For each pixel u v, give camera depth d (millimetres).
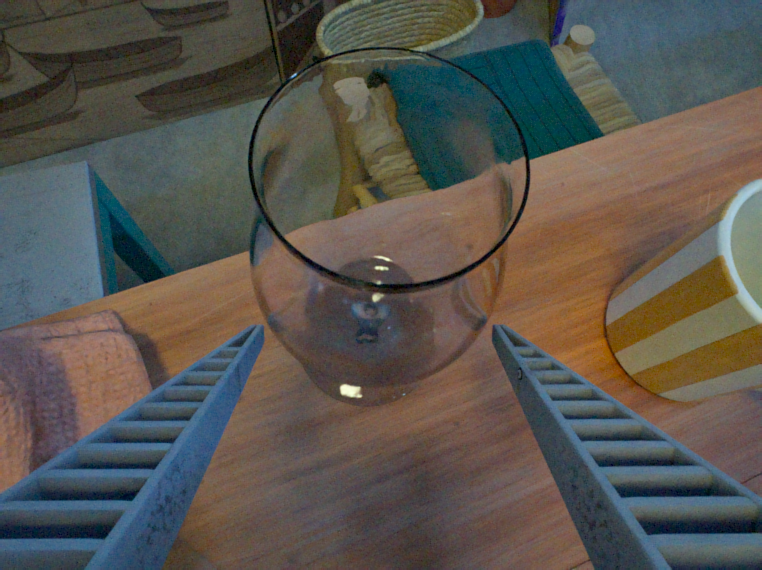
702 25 1448
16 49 967
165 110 1180
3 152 1114
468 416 272
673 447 105
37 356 247
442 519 254
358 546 247
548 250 310
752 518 88
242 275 291
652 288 246
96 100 1101
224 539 244
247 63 1165
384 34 939
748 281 275
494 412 274
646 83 1360
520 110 745
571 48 803
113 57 1045
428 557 248
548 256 308
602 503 92
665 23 1440
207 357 150
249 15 1082
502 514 257
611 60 1379
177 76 1127
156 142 1194
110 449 103
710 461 273
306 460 259
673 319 231
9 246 442
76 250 445
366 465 260
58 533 87
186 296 284
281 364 275
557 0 1383
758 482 271
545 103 754
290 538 247
